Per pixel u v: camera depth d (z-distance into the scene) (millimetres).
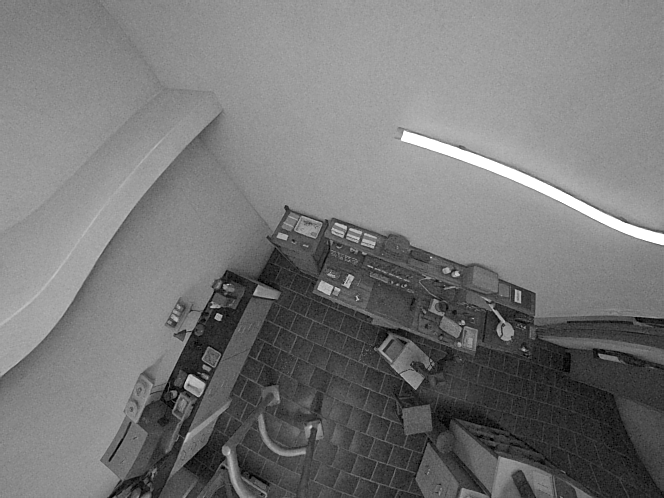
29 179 460
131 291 954
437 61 382
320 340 2294
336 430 1908
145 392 1057
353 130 662
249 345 2106
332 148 782
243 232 1897
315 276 2509
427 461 1621
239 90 663
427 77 423
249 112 755
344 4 340
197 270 1451
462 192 712
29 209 476
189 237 1273
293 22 404
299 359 2207
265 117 752
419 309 1686
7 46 398
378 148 692
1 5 390
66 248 425
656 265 538
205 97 690
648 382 1376
